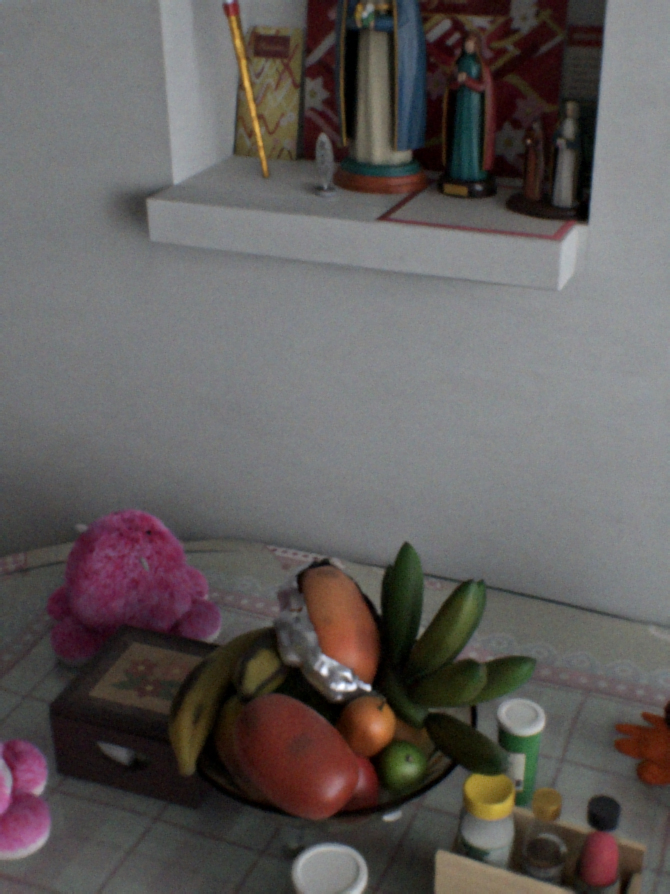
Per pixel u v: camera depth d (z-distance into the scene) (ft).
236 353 5.439
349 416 5.348
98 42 5.054
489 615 5.137
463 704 3.815
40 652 4.975
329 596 3.957
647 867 3.917
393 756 3.688
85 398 5.887
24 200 5.535
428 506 5.386
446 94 4.856
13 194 5.545
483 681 3.543
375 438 5.343
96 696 4.224
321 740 3.492
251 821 4.123
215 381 5.547
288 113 5.478
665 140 4.346
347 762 3.481
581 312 4.735
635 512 5.007
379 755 3.733
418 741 3.852
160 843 4.043
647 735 4.139
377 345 5.145
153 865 3.959
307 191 5.068
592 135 5.004
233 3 4.965
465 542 5.390
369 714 3.703
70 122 5.268
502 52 5.047
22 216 5.577
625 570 5.139
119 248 5.445
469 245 4.550
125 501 6.068
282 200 4.957
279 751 3.460
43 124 5.325
